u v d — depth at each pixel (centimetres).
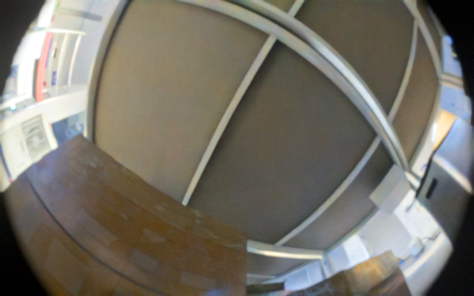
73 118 405.2
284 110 56.1
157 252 19.2
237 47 46.1
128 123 59.2
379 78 44.8
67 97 167.2
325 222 88.5
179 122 59.1
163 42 44.2
